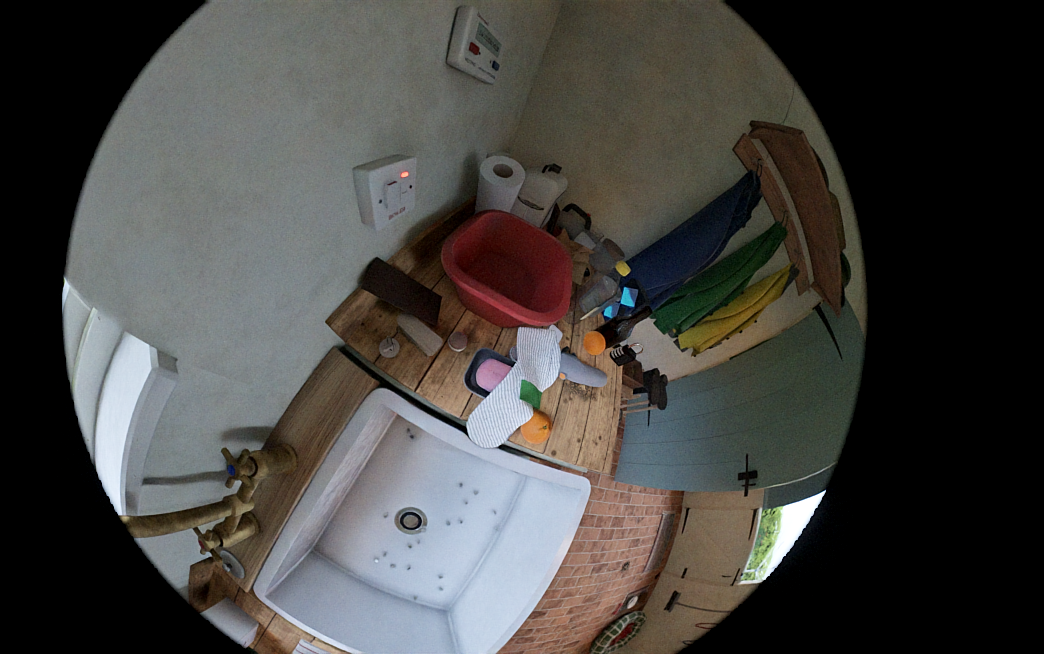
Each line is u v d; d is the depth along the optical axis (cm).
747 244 20.5
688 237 34.9
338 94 8.2
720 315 39.3
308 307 20.2
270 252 12.0
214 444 7.5
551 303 33.4
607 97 27.5
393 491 33.5
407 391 31.6
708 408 52.7
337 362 27.7
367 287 26.8
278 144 7.3
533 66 27.1
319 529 19.4
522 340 35.7
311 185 12.6
